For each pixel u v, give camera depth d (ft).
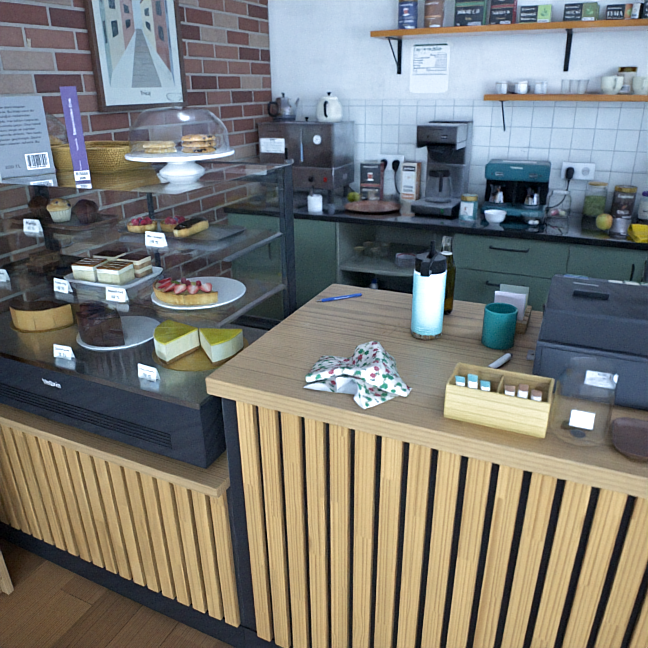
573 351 3.464
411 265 9.428
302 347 4.340
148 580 5.383
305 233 9.495
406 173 9.782
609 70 8.420
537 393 3.067
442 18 8.730
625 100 7.812
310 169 9.794
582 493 3.094
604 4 8.140
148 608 5.648
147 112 7.951
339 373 3.679
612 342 3.369
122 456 4.699
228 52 9.440
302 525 4.168
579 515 3.151
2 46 5.844
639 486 2.843
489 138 9.497
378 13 9.551
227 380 3.866
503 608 3.705
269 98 10.850
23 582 5.955
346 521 3.950
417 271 4.271
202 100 9.018
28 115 4.497
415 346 4.322
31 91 6.234
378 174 10.055
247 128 10.327
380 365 3.728
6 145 4.455
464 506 3.469
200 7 8.621
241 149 10.259
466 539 3.555
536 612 3.600
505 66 9.017
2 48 5.848
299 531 4.197
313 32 10.145
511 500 3.308
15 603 5.700
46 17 6.246
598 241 7.521
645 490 2.837
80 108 6.885
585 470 2.940
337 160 9.684
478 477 3.349
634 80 7.812
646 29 7.841
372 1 9.520
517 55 8.885
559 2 8.375
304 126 9.552
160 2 7.768
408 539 3.764
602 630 3.362
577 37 8.442
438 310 4.334
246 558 4.687
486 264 8.363
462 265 8.528
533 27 7.972
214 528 4.629
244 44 9.823
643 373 3.323
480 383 3.199
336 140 9.519
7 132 4.432
